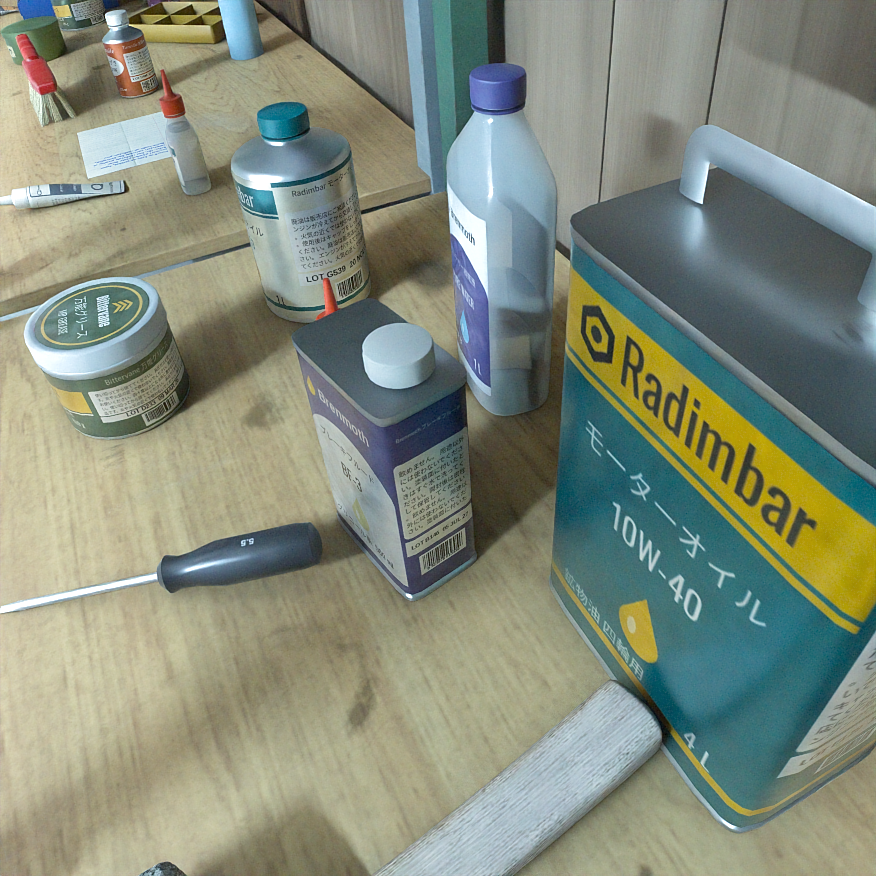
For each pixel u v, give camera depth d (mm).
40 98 1062
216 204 848
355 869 348
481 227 456
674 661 332
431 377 361
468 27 689
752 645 269
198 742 398
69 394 544
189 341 660
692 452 262
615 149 623
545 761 345
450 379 362
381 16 987
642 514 311
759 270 253
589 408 322
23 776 388
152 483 539
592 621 405
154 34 1330
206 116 1051
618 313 274
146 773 387
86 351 516
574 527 383
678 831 350
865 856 334
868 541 201
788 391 211
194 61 1243
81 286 579
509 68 432
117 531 508
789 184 243
